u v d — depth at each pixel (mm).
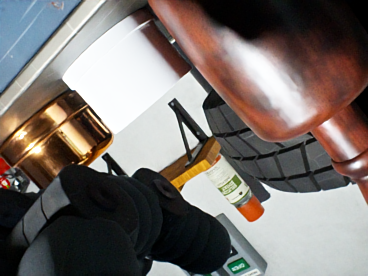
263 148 345
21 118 269
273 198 939
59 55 195
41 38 219
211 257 83
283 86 196
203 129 922
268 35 189
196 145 944
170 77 239
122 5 202
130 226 60
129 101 236
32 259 53
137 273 53
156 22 354
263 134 222
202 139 928
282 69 193
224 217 988
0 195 76
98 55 229
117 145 1014
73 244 51
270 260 1013
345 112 221
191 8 196
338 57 193
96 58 230
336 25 193
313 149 311
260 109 208
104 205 59
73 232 52
